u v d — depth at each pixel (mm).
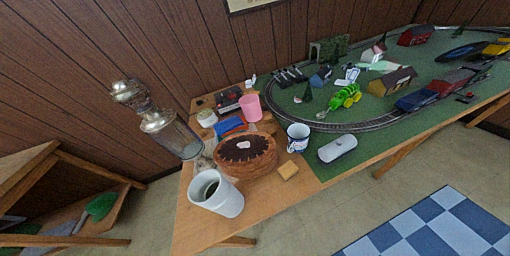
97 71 749
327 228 908
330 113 628
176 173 1476
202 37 824
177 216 419
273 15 888
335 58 937
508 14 920
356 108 620
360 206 962
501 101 1025
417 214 872
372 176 1091
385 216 898
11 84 666
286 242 895
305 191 403
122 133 1016
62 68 694
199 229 382
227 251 917
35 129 811
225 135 611
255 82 1028
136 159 1207
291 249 866
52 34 616
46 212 1215
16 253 973
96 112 870
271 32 949
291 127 481
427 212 870
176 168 1455
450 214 844
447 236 780
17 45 600
